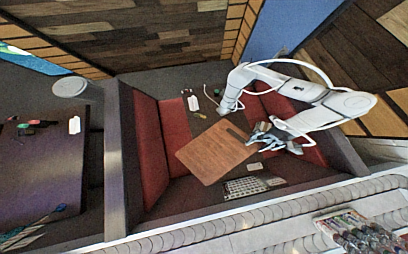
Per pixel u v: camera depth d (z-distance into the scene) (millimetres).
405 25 433
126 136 721
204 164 422
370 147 854
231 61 2212
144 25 1287
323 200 604
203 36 1588
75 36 1264
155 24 1299
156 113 1203
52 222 790
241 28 1517
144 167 766
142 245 529
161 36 1462
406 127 491
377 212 587
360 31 542
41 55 1338
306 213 581
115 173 610
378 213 586
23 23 1045
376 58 521
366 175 632
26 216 789
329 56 690
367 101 213
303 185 663
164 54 1789
